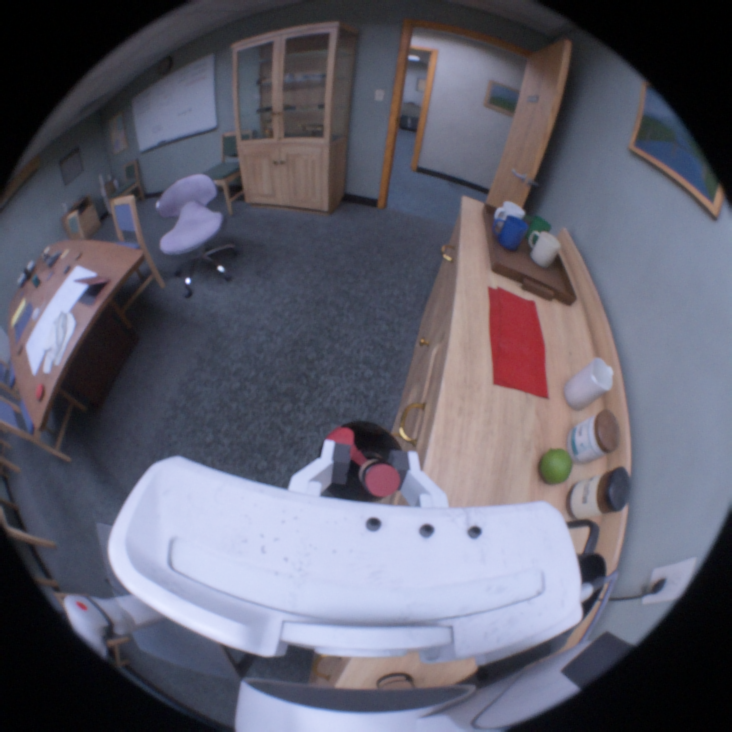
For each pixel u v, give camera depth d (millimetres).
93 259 818
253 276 1771
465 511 99
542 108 655
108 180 2218
